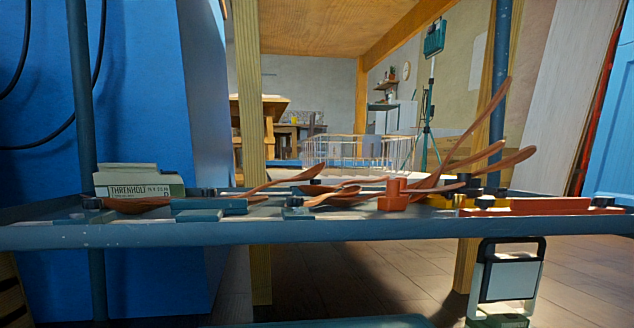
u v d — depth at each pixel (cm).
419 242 149.6
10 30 58.1
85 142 57.6
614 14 225.1
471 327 63.9
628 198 170.8
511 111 336.6
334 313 81.1
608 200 38.9
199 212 37.0
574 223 36.2
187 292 77.6
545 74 278.2
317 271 110.6
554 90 269.3
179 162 68.7
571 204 38.1
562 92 262.1
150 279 75.4
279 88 748.3
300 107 767.1
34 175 65.5
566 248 141.9
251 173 74.7
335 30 137.6
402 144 379.2
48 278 72.0
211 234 30.7
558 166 263.7
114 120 64.6
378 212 48.1
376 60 152.4
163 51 62.3
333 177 86.5
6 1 56.8
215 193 44.3
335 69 753.3
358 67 172.3
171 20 61.0
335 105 777.0
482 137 80.5
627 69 168.5
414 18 115.0
